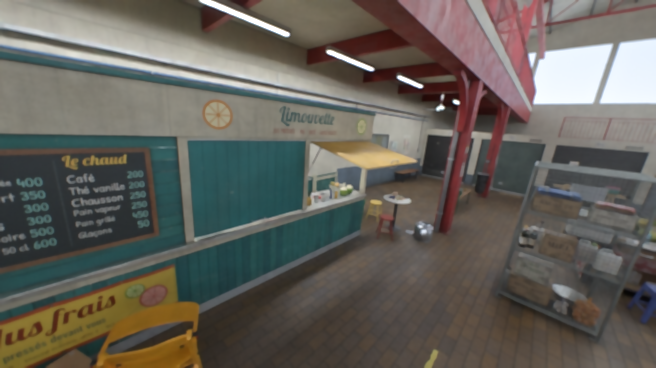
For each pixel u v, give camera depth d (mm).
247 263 2936
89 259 1848
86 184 1731
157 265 2191
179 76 3717
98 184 1778
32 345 1700
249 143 2597
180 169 2152
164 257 2207
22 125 1449
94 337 1959
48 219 1632
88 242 1811
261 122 2629
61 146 1609
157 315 1673
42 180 1572
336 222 4138
